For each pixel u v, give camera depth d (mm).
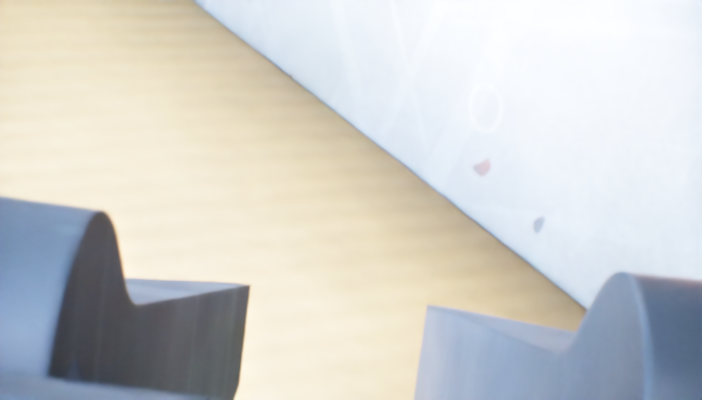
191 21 367
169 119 319
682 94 274
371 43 334
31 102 311
